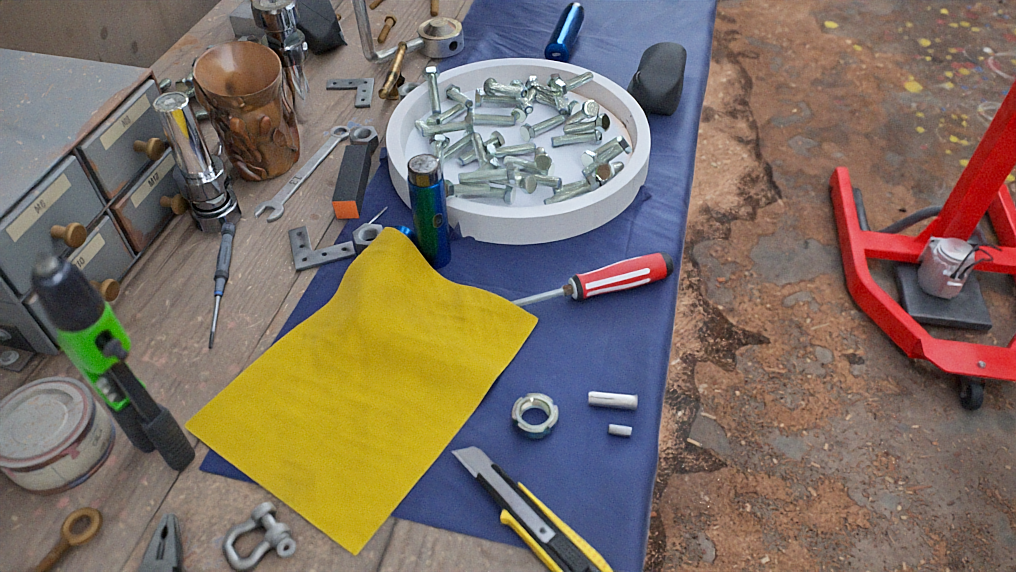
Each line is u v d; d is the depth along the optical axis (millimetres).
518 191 789
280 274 727
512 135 856
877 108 2372
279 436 600
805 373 1677
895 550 1398
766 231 1992
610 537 540
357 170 792
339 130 881
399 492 566
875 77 2494
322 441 597
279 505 563
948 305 1760
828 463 1524
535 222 729
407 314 664
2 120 658
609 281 684
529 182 741
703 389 1651
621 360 649
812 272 1888
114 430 606
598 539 540
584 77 871
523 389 630
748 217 2030
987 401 1620
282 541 532
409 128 857
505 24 1050
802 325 1771
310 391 630
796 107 2380
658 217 771
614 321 680
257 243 757
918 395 1633
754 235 1982
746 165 2176
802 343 1735
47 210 613
